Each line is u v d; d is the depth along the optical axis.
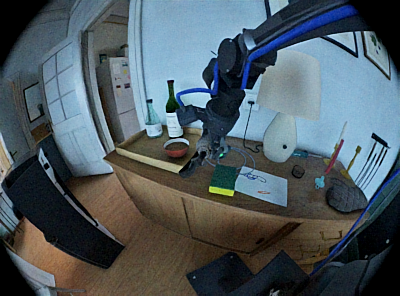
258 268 0.576
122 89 1.773
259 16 0.261
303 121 0.456
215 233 0.549
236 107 0.203
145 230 0.900
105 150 1.460
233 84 0.160
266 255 0.465
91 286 0.298
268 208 0.280
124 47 1.645
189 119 0.217
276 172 0.396
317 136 0.449
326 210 0.218
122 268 0.558
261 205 0.292
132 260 0.641
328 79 0.279
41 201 0.200
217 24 0.357
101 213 0.977
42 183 0.220
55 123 0.895
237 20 0.314
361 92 0.172
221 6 0.282
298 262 0.459
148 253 0.720
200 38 0.429
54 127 0.900
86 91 0.971
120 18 1.261
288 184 0.341
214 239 0.613
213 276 0.570
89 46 0.671
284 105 0.280
